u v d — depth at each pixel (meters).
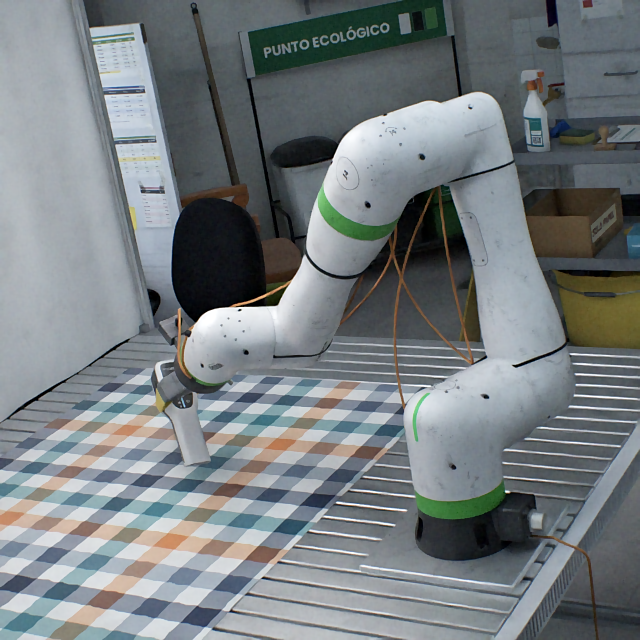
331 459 2.400
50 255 2.949
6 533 2.333
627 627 2.858
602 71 5.228
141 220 4.281
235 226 3.844
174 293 4.330
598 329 4.345
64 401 2.885
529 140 4.186
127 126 4.160
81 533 2.287
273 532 2.181
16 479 2.540
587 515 2.075
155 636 1.944
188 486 2.392
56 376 2.988
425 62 5.938
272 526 2.200
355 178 1.867
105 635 1.968
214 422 2.641
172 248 4.121
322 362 2.851
